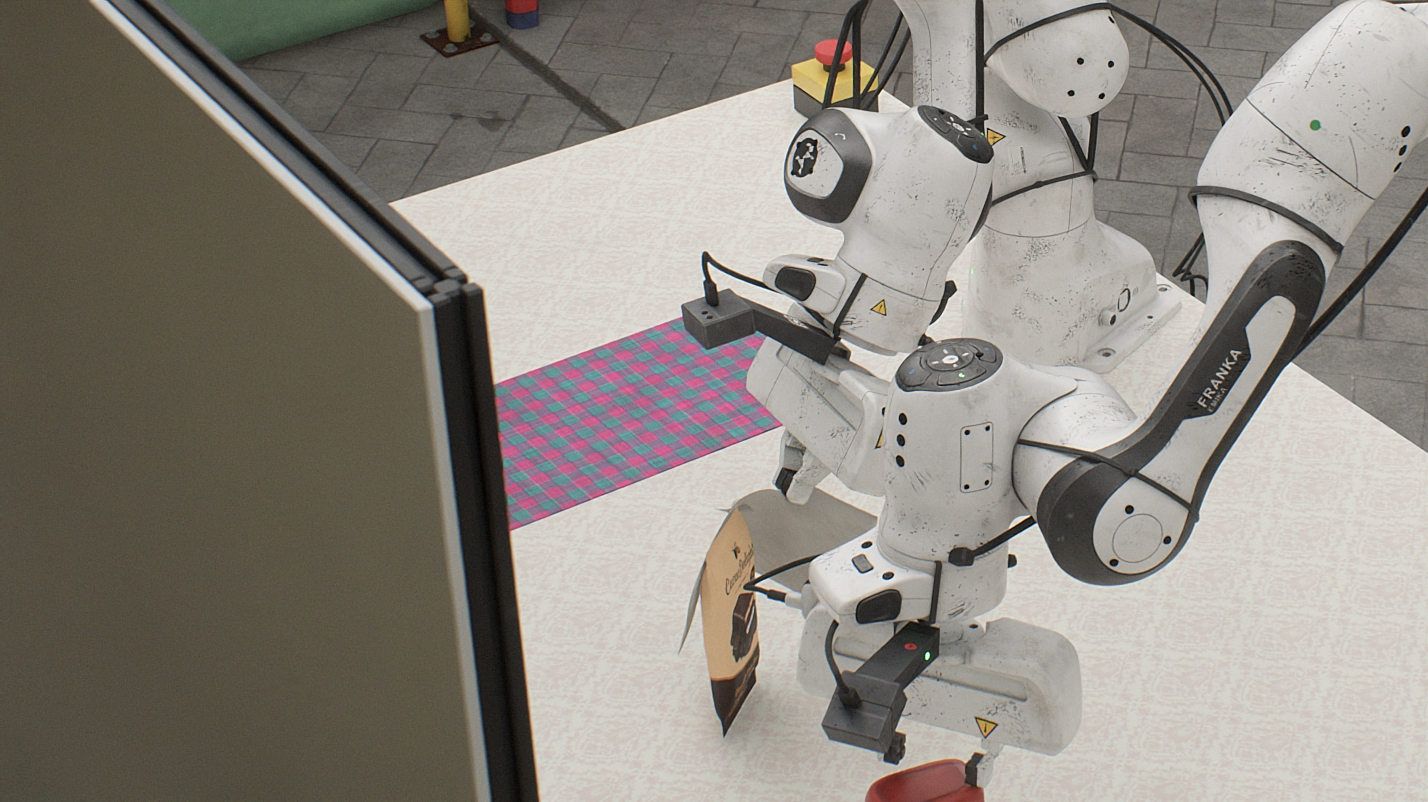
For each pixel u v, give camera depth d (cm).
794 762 255.1
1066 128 296.7
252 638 142.7
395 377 116.5
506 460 294.0
